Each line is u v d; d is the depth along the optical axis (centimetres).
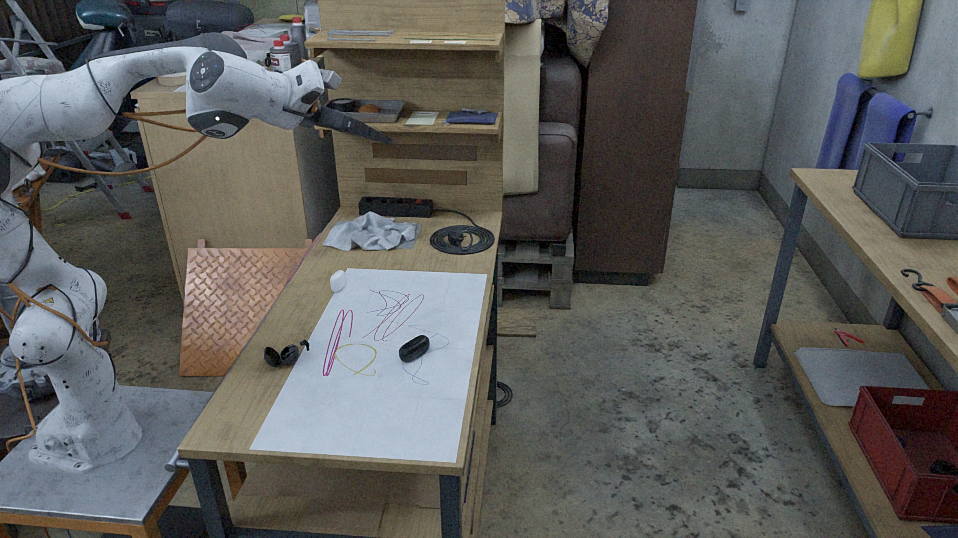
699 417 254.2
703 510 215.9
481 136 202.5
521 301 327.0
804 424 250.8
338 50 194.1
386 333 154.6
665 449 239.6
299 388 137.4
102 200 435.9
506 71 266.9
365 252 189.8
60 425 141.0
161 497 137.5
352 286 173.2
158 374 277.5
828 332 264.9
